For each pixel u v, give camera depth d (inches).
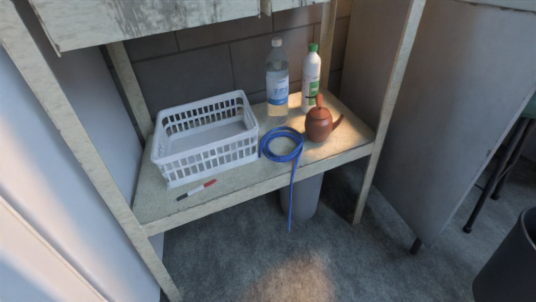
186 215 23.78
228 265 34.59
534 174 41.66
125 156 28.47
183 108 30.82
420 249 33.74
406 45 22.11
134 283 24.41
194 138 32.14
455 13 21.68
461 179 24.13
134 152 31.71
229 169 27.07
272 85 29.37
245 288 32.02
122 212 20.62
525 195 38.69
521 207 37.16
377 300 29.52
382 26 30.45
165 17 14.25
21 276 12.60
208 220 40.81
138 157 32.86
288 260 34.32
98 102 24.32
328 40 36.41
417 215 30.81
